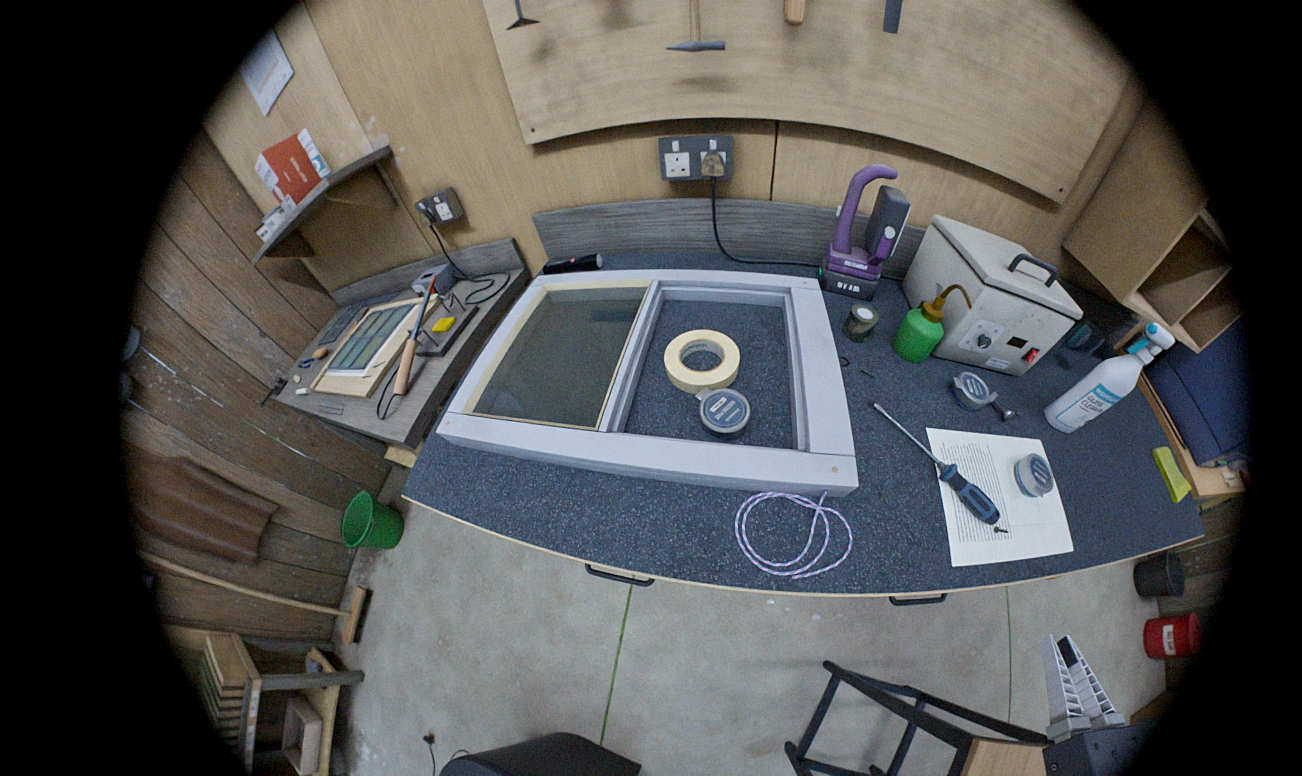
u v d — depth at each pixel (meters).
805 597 0.994
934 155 0.360
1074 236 0.318
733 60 0.306
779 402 0.422
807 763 0.567
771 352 0.476
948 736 0.251
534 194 0.580
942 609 0.869
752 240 0.617
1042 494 0.266
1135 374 0.185
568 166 0.520
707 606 1.010
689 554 0.320
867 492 0.340
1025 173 0.287
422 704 0.727
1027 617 0.738
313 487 0.890
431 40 0.230
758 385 0.441
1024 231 0.391
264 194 0.378
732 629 0.956
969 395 0.368
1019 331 0.335
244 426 0.542
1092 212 0.252
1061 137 0.193
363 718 0.612
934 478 0.337
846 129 0.380
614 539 0.334
